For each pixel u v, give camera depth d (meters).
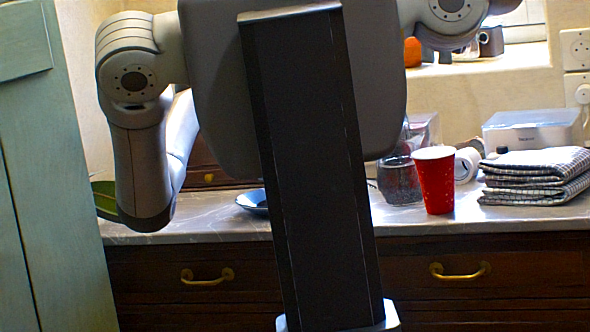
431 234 2.119
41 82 2.166
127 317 2.414
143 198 1.904
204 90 1.636
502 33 2.653
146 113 1.751
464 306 2.162
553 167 2.081
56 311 2.212
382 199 2.303
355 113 1.561
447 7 1.689
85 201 2.252
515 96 2.553
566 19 2.474
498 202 2.151
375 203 2.283
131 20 1.715
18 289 2.147
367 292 1.600
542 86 2.528
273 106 1.538
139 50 1.680
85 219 2.254
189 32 1.620
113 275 2.394
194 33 1.618
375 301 1.611
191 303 2.357
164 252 2.344
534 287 2.110
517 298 2.130
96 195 2.364
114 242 2.344
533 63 2.538
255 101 1.548
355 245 1.585
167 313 2.382
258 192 2.385
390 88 1.645
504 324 2.144
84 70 2.642
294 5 1.614
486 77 2.563
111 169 2.725
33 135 2.157
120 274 2.388
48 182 2.187
